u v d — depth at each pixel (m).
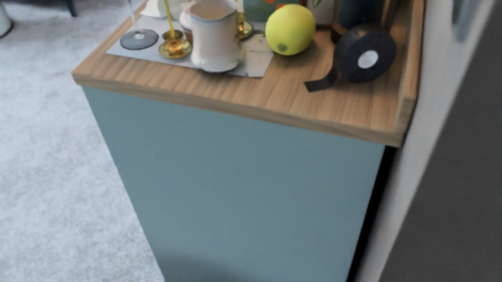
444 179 0.351
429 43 0.492
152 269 1.378
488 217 0.366
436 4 0.504
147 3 0.786
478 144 0.314
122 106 0.677
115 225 1.507
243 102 0.582
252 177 0.699
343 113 0.556
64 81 2.149
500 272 0.415
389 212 0.537
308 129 0.573
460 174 0.341
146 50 0.685
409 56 0.540
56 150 1.794
